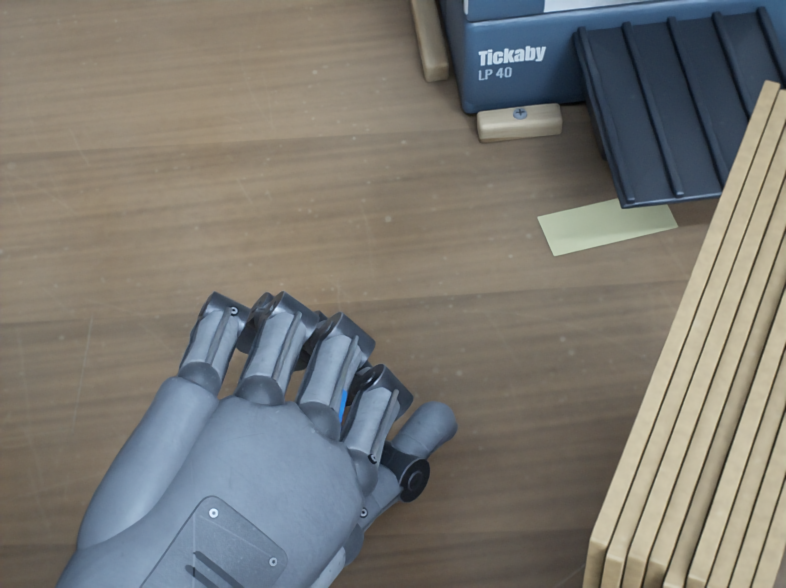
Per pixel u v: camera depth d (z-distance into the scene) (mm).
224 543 501
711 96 738
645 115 732
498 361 722
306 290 748
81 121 813
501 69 777
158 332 736
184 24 852
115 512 501
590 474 687
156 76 830
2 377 723
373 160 793
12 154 801
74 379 722
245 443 513
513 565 663
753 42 758
